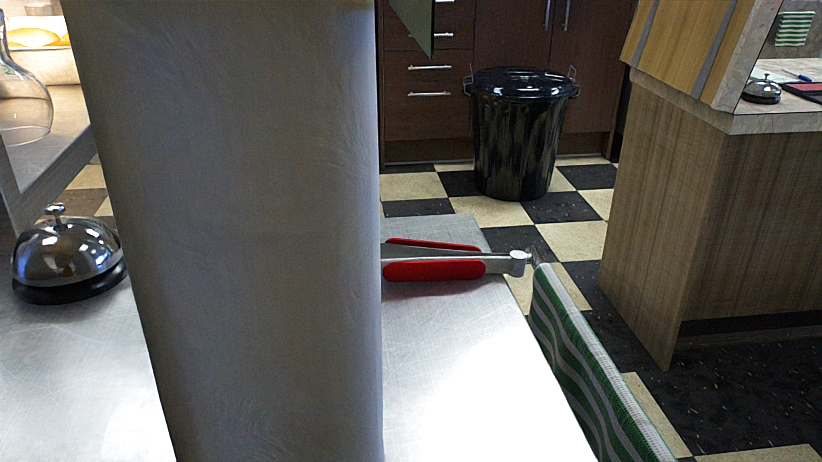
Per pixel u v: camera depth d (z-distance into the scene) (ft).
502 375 1.288
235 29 0.639
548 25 9.241
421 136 9.798
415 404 1.212
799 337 6.138
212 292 0.781
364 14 0.647
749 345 6.044
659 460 1.189
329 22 0.640
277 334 0.829
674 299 5.418
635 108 5.900
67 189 9.223
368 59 0.672
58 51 3.194
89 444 1.117
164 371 0.824
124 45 0.622
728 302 5.895
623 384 1.371
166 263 0.745
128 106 0.650
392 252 1.670
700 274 5.682
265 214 0.744
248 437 0.905
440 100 9.561
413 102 9.516
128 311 1.482
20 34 3.689
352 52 0.659
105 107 0.649
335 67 0.662
